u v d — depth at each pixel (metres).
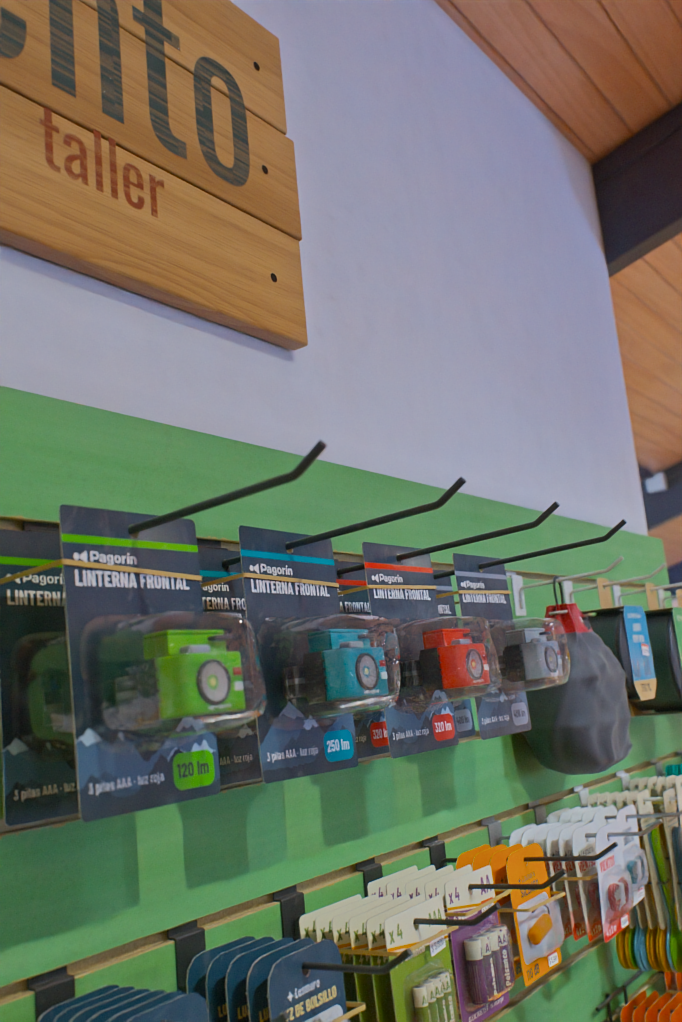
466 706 1.038
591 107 1.780
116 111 0.788
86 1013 0.549
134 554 0.605
